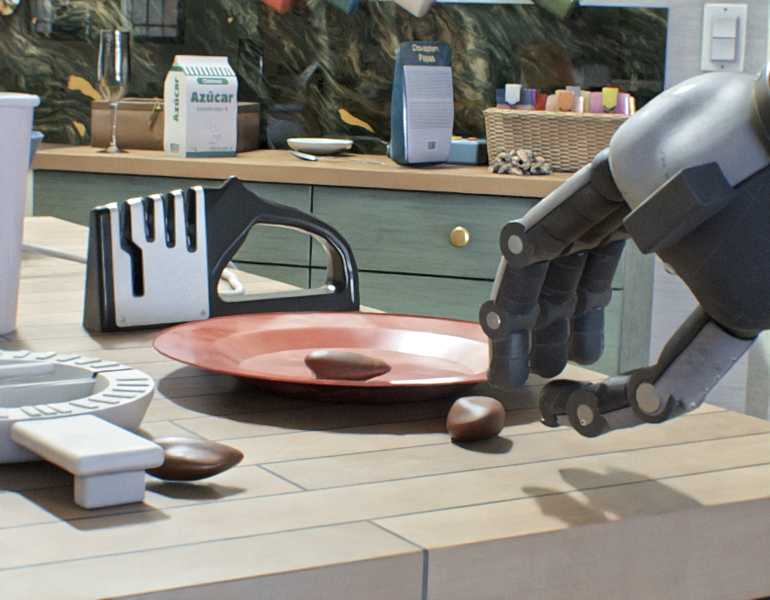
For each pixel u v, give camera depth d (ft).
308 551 1.702
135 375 2.237
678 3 9.489
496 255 8.642
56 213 9.391
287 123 10.233
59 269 3.837
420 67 8.891
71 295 3.434
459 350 2.740
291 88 10.197
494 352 2.034
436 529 1.798
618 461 2.137
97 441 1.863
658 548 1.898
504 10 9.735
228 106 9.322
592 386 2.039
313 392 2.407
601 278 2.098
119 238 2.994
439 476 2.030
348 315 2.919
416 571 1.719
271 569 1.638
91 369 2.268
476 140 9.344
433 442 2.211
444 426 2.311
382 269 8.841
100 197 9.294
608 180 1.844
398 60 8.761
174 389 2.504
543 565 1.809
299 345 2.784
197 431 2.229
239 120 9.843
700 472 2.091
